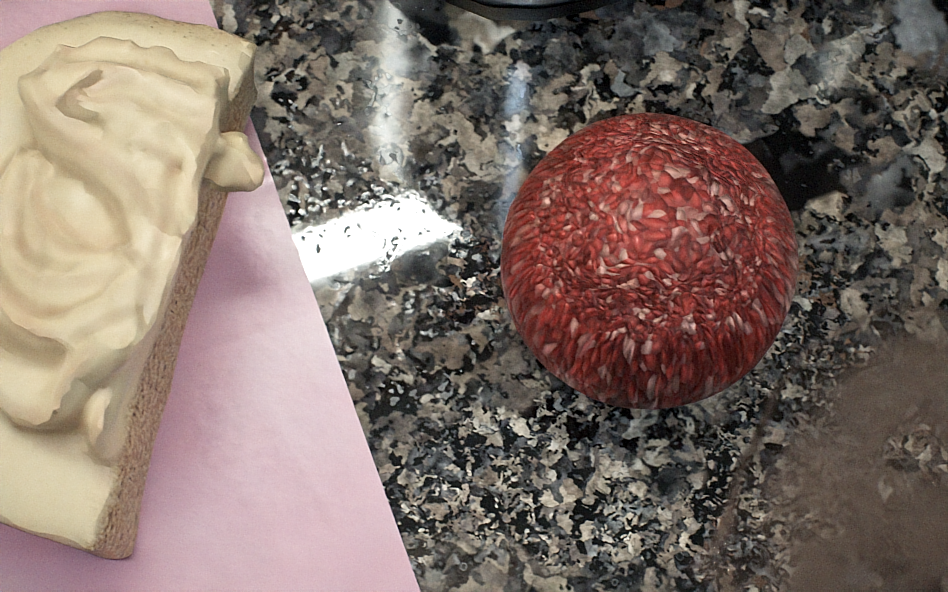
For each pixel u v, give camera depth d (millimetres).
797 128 637
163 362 600
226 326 620
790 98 639
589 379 583
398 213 629
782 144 635
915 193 632
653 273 568
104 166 576
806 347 620
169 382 608
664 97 639
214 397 614
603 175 576
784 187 632
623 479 610
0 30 642
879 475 610
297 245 627
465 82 640
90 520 572
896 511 608
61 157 586
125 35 607
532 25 644
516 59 642
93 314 565
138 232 570
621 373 577
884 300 624
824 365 619
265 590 601
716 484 610
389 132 636
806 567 604
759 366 619
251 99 627
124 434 581
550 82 640
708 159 578
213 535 604
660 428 614
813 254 627
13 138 600
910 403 616
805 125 637
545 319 579
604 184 574
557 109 638
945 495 609
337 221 629
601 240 570
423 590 602
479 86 639
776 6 646
